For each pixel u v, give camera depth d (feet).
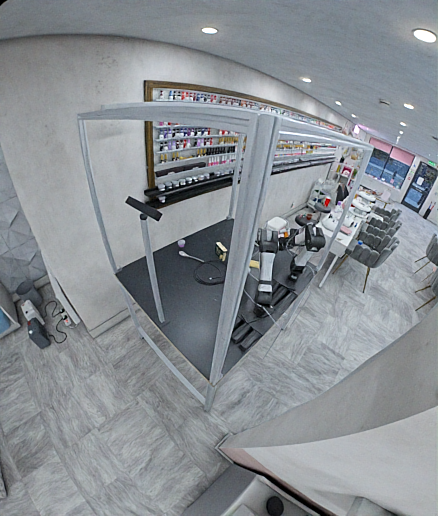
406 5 0.576
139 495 2.951
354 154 19.549
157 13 1.588
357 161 17.490
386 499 0.474
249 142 0.774
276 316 3.637
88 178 2.737
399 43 1.186
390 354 0.585
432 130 4.429
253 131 0.736
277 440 1.046
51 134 2.538
